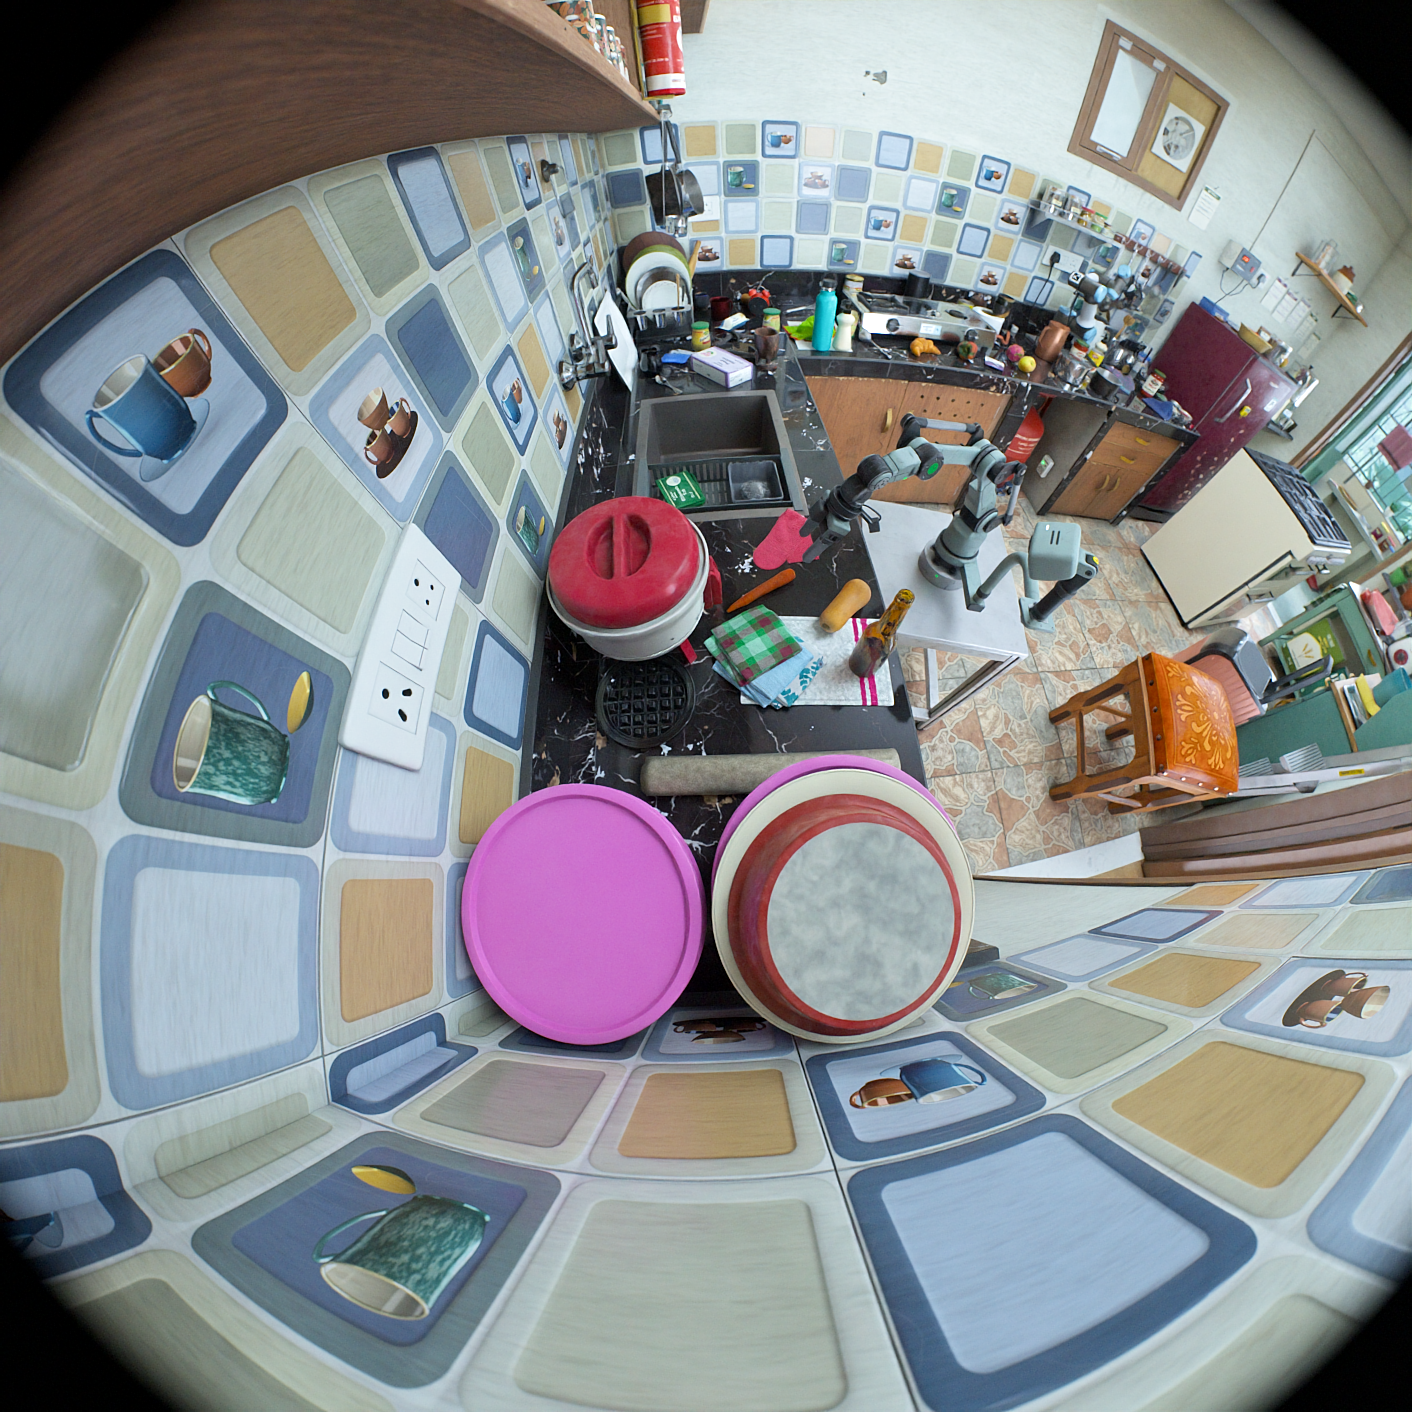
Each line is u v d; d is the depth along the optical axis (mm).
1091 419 1342
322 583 234
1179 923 326
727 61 516
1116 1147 99
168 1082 64
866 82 551
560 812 400
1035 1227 78
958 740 1462
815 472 943
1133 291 907
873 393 1336
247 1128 93
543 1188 135
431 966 307
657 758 662
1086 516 1900
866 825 322
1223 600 1322
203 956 114
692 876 368
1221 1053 115
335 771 244
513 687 551
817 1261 92
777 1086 249
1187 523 1430
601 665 768
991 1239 81
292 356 165
